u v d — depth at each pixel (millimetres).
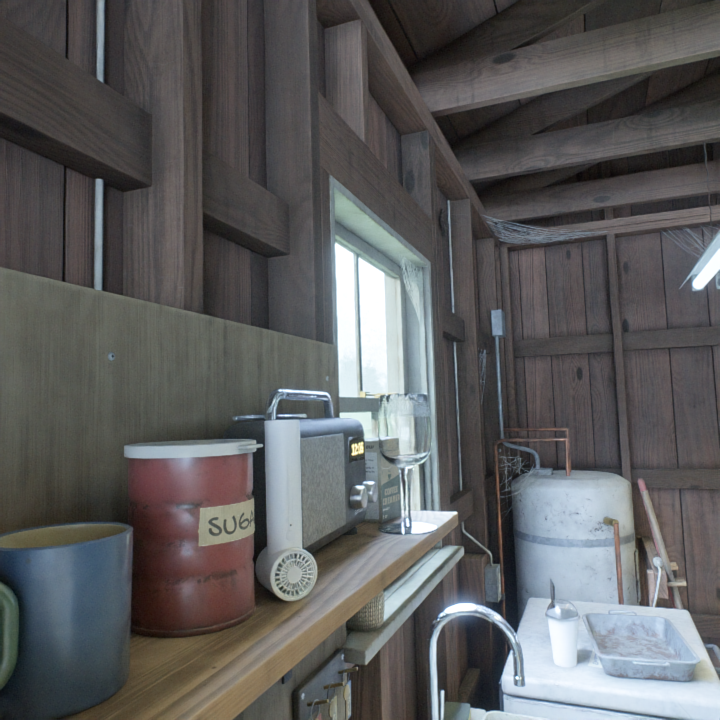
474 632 2307
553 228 3109
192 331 667
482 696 2280
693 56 1617
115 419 552
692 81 2709
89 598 333
